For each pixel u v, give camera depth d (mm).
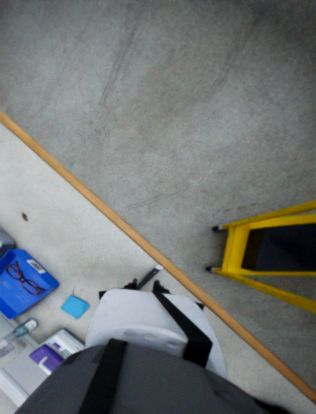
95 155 972
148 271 258
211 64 662
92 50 798
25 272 377
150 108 790
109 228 258
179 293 250
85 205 260
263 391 254
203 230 889
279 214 437
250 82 639
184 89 720
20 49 925
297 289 818
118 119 859
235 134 708
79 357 65
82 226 276
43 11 819
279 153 677
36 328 460
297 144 649
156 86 753
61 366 60
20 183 296
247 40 606
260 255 601
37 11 829
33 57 913
